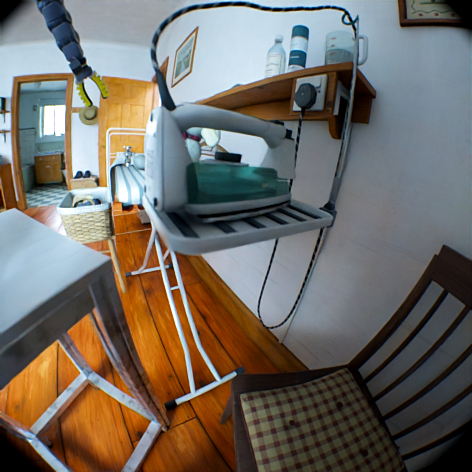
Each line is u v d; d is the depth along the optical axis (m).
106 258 0.200
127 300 1.091
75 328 0.796
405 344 0.290
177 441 0.454
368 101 0.376
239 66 0.790
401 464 0.127
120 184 0.337
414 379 0.322
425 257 0.334
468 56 0.140
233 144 0.924
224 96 0.657
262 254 0.848
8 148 1.604
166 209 0.205
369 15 0.284
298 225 0.253
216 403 0.626
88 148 2.387
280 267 0.763
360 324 0.487
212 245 0.181
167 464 0.364
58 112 3.288
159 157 0.184
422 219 0.335
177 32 1.481
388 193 0.400
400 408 0.223
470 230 0.240
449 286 0.234
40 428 0.251
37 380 0.463
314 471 0.164
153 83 2.413
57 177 3.565
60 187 3.439
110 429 0.424
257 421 0.261
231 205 0.240
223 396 0.660
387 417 0.237
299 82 0.376
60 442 0.292
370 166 0.428
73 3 0.812
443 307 0.290
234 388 0.360
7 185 1.644
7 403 0.292
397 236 0.392
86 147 2.363
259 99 0.642
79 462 0.260
